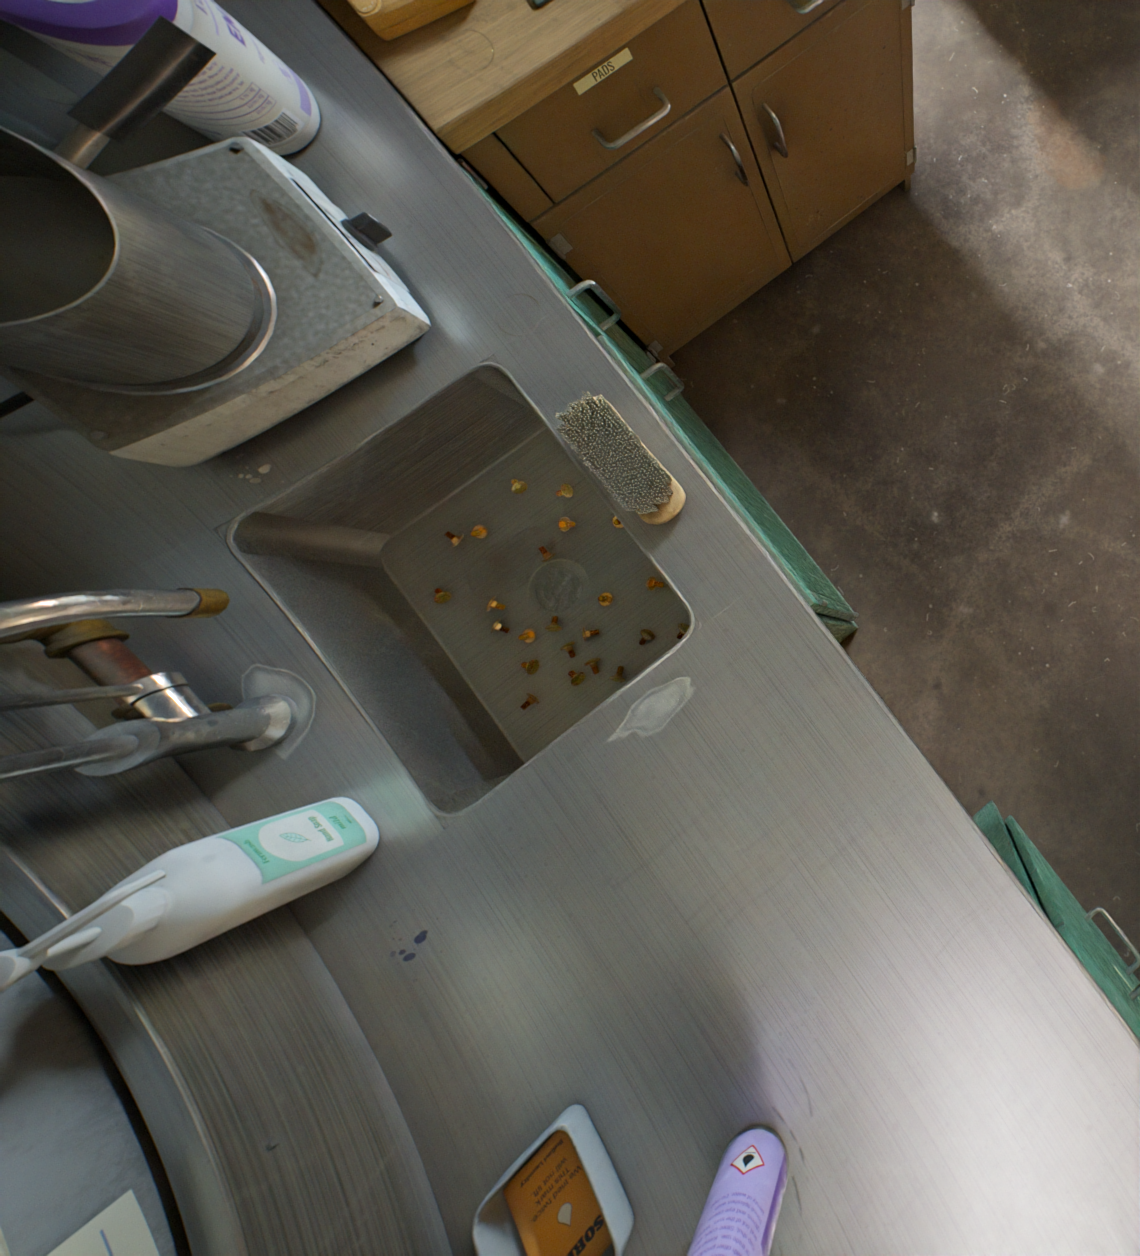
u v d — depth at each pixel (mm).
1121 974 1201
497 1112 743
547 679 990
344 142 901
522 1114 742
